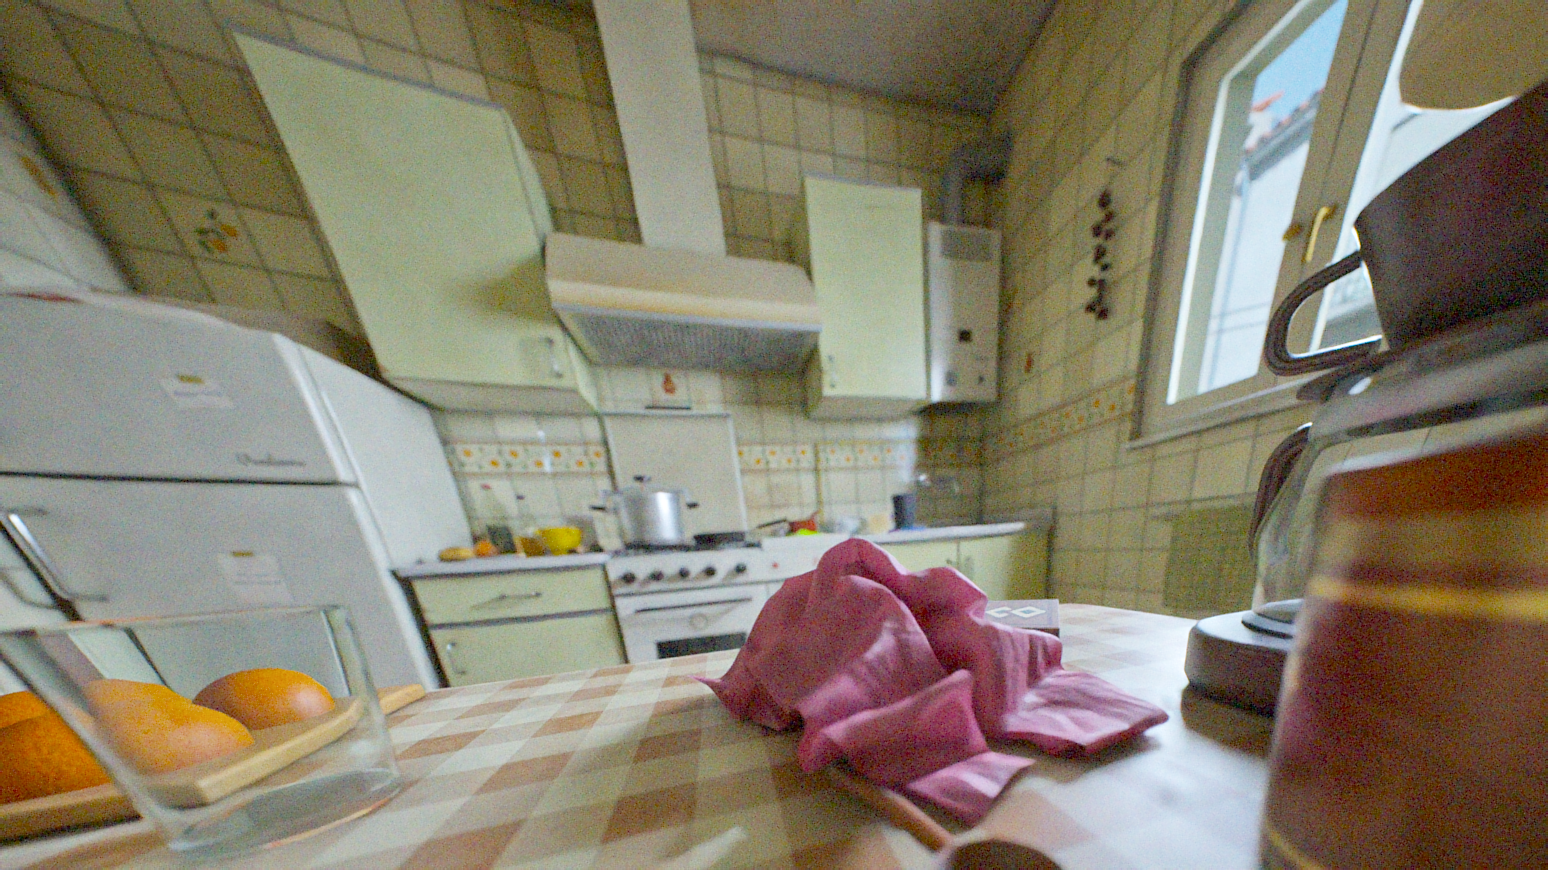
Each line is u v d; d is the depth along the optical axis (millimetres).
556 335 1554
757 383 2042
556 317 1544
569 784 230
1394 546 103
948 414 2337
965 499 2480
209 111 1498
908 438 2306
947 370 2060
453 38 1586
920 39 1771
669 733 284
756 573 1674
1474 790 96
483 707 365
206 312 1400
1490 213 192
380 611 1368
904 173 2028
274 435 1229
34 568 1206
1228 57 1290
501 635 1493
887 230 1774
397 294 1434
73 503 1180
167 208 1513
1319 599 122
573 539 1591
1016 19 1750
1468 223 196
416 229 1417
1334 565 117
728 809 196
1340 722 115
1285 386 1237
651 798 210
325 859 189
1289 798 132
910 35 1755
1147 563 1609
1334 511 115
